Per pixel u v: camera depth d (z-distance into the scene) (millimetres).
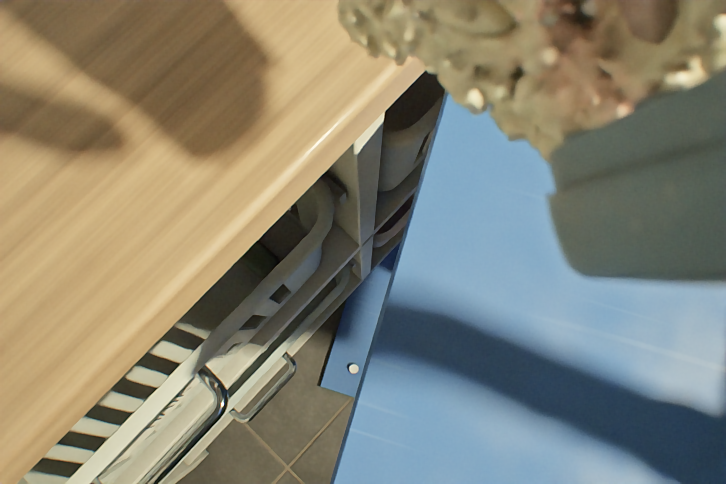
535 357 198
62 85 148
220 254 141
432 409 195
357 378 907
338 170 312
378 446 193
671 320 199
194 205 140
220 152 142
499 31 53
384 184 480
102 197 141
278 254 507
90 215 140
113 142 144
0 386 131
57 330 134
